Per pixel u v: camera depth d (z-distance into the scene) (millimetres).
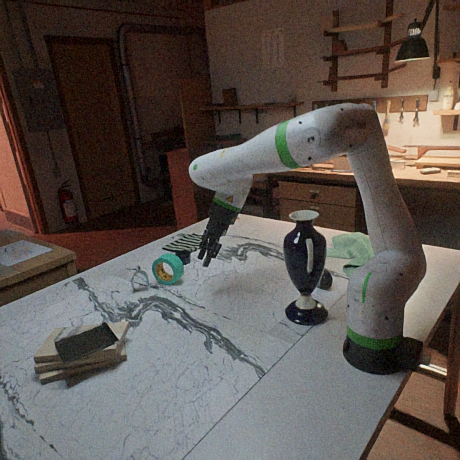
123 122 5301
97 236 4534
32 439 905
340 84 3090
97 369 1103
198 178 1237
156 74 5600
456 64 2595
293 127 962
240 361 1080
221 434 869
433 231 2988
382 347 984
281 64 3350
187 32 5700
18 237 2186
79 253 4088
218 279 1545
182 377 1041
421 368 1836
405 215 1074
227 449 833
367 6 2817
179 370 1068
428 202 2946
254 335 1185
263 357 1088
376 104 2919
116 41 5078
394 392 943
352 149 997
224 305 1359
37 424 943
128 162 5469
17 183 4649
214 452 830
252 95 3626
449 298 1300
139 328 1272
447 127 2727
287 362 1066
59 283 1638
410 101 2802
